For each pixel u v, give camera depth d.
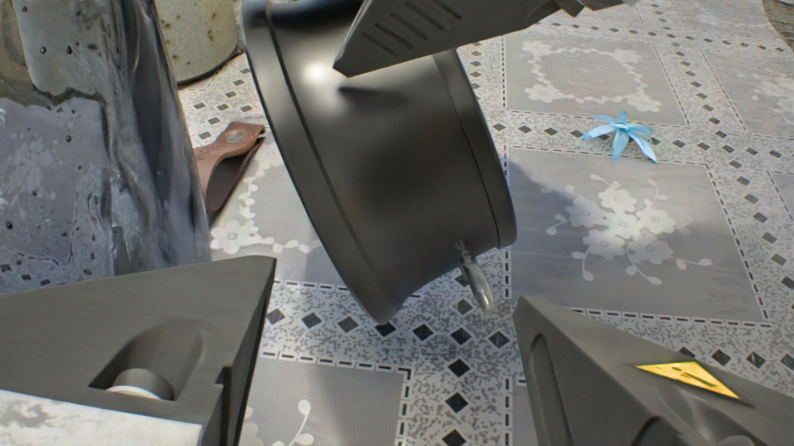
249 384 0.089
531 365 0.104
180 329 0.066
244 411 0.085
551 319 0.099
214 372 0.056
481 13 0.117
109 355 0.055
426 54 0.135
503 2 0.112
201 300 0.076
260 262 0.102
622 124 0.356
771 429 0.064
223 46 0.414
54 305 0.064
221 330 0.067
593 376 0.080
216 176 0.328
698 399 0.072
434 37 0.129
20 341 0.053
